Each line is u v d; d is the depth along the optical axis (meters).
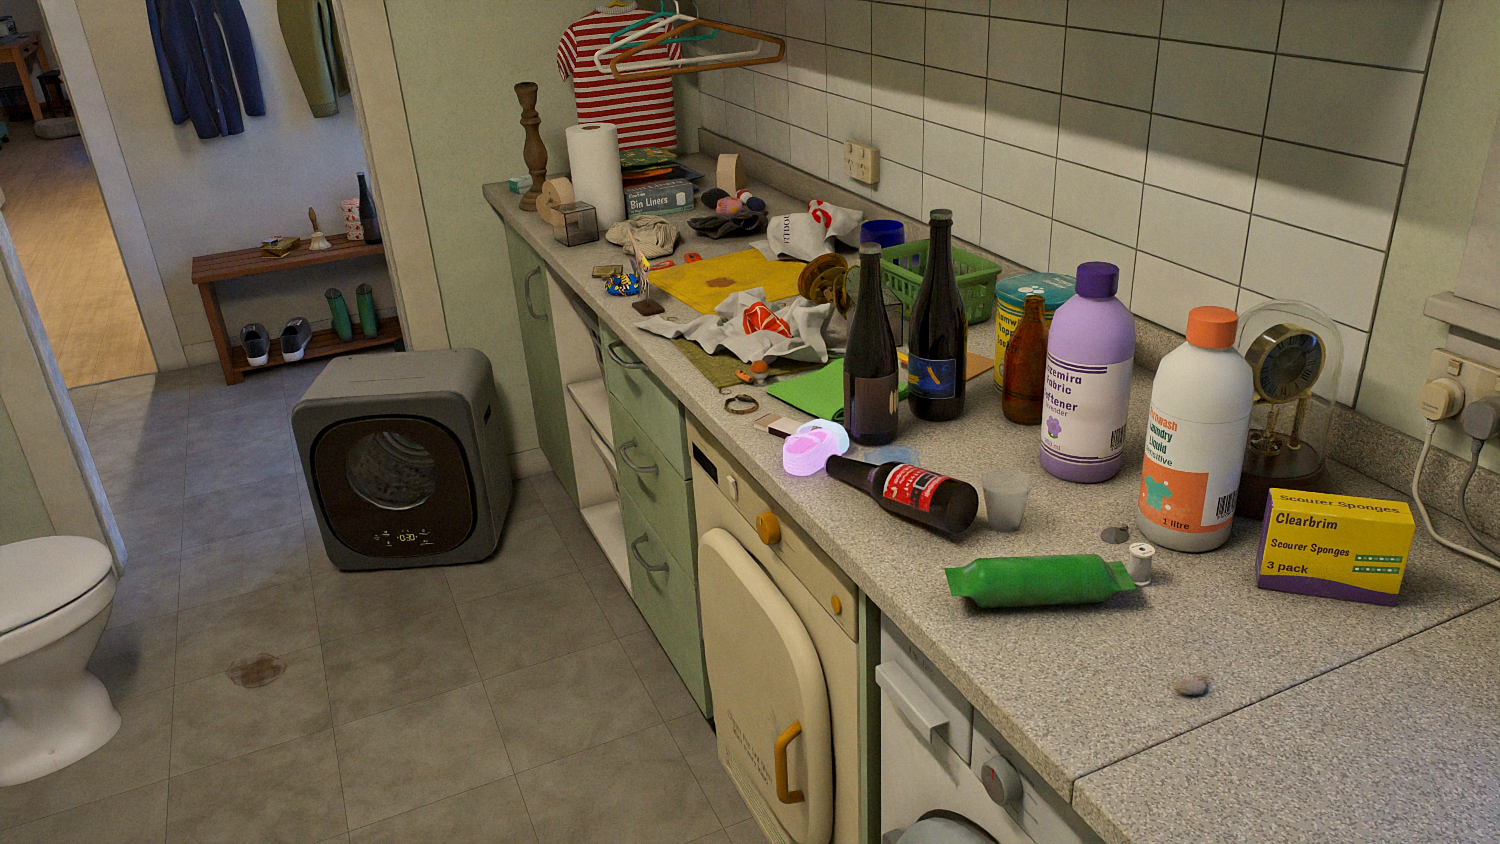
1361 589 1.111
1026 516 1.301
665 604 2.292
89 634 2.248
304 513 3.236
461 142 2.904
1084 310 1.283
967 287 1.811
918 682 1.263
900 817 1.414
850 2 2.233
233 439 3.718
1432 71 1.169
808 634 1.561
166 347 4.266
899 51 2.107
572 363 2.765
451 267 3.023
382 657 2.596
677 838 2.054
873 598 1.213
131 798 2.222
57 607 2.153
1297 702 0.992
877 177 2.284
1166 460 1.180
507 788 2.192
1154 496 1.209
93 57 3.817
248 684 2.530
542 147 2.659
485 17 2.809
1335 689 1.005
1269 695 1.004
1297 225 1.364
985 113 1.904
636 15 2.834
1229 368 1.127
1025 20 1.752
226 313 4.327
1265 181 1.393
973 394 1.612
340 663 2.584
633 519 2.384
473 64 2.841
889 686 1.277
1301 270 1.374
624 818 2.105
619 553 2.736
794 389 1.622
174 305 4.236
